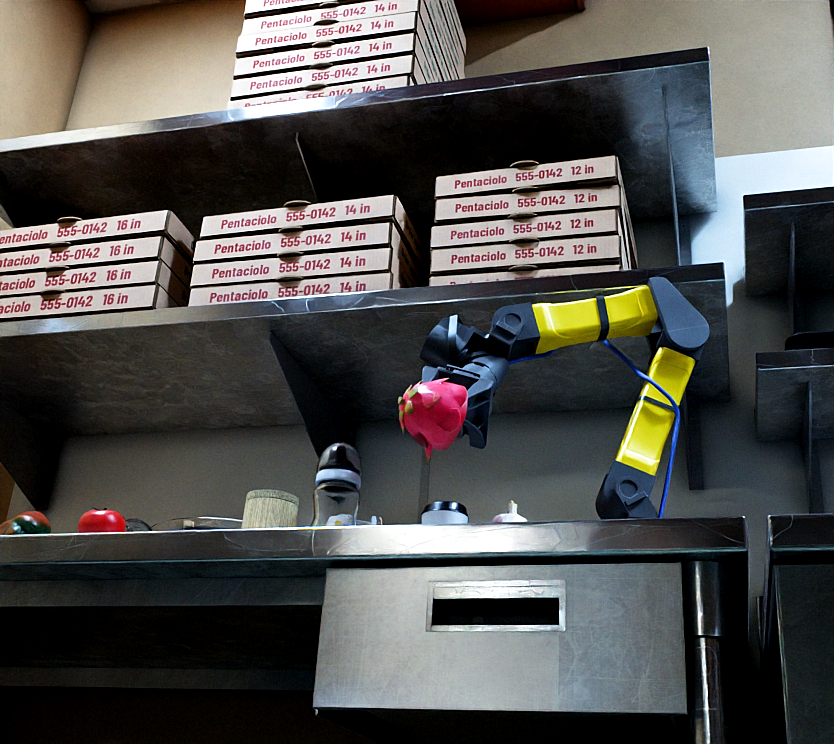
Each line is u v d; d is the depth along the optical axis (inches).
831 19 91.44
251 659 71.49
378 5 82.00
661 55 71.50
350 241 72.60
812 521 43.71
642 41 95.58
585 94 73.96
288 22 83.61
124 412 86.59
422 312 68.83
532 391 78.62
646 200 84.69
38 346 76.52
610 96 73.99
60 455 92.02
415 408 52.30
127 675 77.03
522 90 73.97
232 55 108.04
